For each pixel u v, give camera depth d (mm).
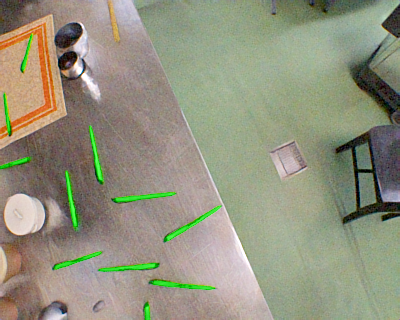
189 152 611
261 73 1664
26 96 655
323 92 1629
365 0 1828
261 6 1803
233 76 1662
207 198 587
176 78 1667
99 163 610
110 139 623
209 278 546
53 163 612
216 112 1608
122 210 584
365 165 1510
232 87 1644
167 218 579
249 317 521
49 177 604
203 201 585
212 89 1643
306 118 1589
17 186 600
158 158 609
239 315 523
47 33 705
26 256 559
